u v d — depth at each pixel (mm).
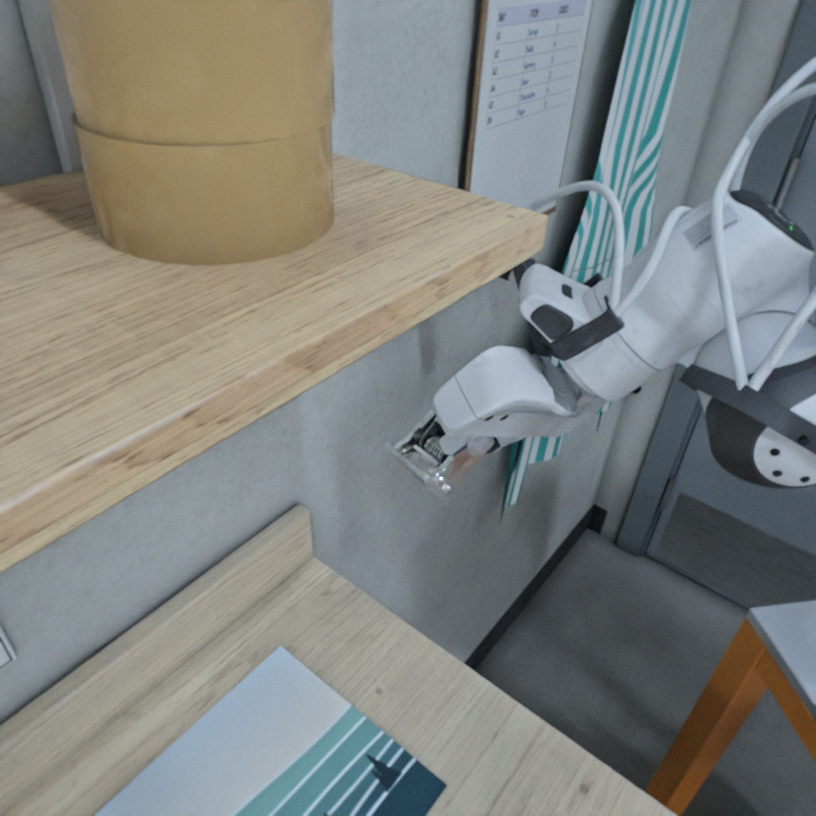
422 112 605
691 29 1042
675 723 1525
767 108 485
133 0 220
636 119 926
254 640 641
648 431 1720
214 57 233
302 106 262
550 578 1847
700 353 520
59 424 189
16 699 507
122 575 543
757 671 719
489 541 1294
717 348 498
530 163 776
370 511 844
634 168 985
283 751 555
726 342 493
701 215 470
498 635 1657
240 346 226
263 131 255
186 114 242
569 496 1671
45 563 477
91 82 243
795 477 444
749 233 446
